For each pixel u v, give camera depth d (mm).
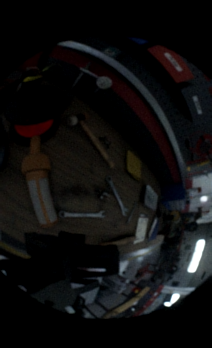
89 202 309
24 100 93
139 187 546
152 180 720
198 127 241
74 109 322
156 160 656
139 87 179
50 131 241
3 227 90
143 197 522
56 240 79
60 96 170
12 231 110
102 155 368
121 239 331
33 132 173
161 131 426
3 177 125
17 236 116
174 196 716
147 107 313
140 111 371
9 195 134
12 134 142
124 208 413
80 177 303
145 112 365
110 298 769
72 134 305
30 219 166
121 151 485
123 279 566
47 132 233
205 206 1027
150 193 620
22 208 157
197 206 1150
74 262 68
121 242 320
